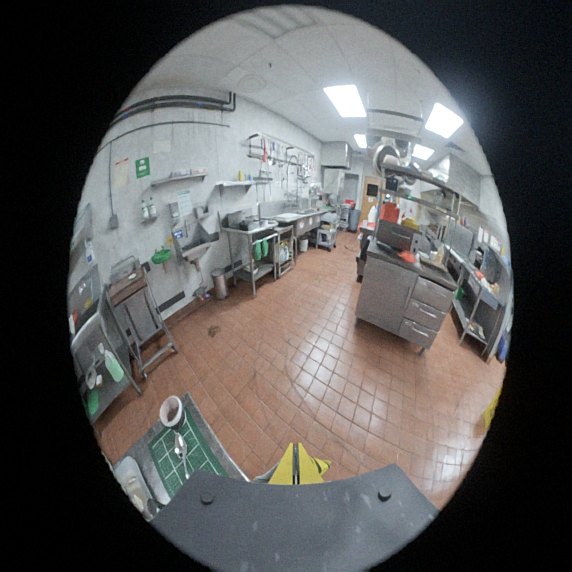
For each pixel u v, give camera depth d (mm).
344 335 1911
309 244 4834
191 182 1730
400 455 859
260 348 1752
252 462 925
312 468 80
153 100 778
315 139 4068
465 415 826
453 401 1022
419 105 1117
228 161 2109
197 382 1372
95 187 568
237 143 2125
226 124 1839
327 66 1130
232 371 1508
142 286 1165
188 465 272
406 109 1418
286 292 2673
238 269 2732
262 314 2216
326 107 2206
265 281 2961
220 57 828
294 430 1118
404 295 1454
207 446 321
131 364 1349
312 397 1329
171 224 1662
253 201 2808
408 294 1382
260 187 2856
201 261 2209
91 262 748
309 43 784
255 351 1719
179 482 232
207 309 2279
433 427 926
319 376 1489
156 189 1353
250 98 1899
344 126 2931
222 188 2086
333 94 1750
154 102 820
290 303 2428
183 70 749
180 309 2052
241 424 1131
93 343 629
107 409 785
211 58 786
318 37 676
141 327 1445
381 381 1401
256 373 1508
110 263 1040
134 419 903
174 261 1828
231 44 680
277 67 1209
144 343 1607
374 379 1427
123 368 921
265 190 2995
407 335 1561
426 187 3829
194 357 1597
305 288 2779
